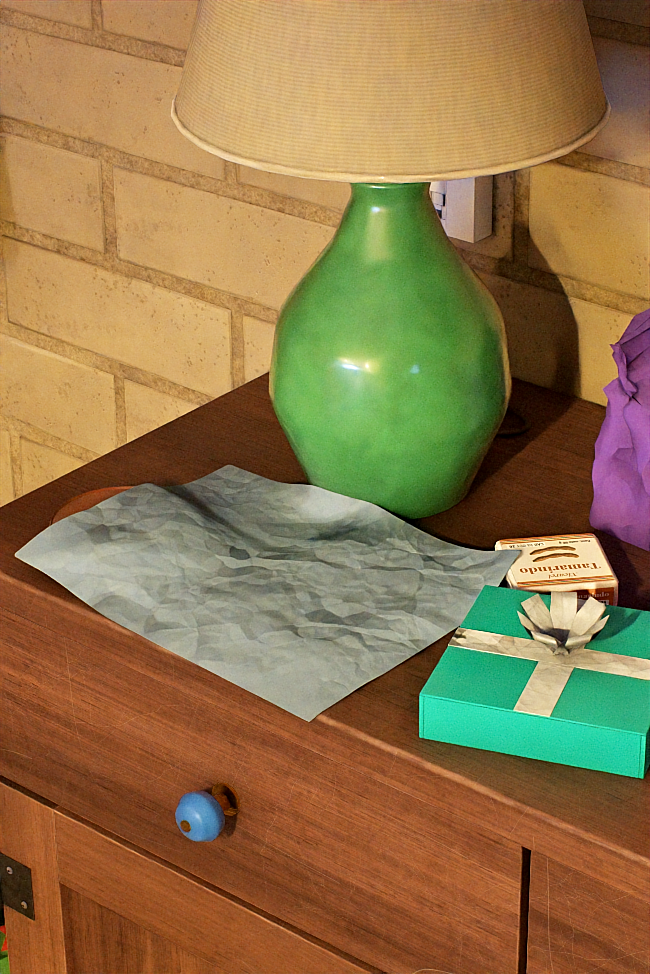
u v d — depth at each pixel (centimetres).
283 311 166.8
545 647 146.5
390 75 146.6
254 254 205.0
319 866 155.2
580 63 153.8
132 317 217.9
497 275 188.6
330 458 165.6
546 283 185.7
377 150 147.6
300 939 159.4
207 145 153.3
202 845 162.6
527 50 149.2
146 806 165.1
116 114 209.7
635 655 146.8
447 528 168.1
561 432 181.3
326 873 155.0
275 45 148.5
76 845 172.4
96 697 164.2
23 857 177.5
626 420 163.2
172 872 166.0
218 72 152.4
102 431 226.9
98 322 221.2
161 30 202.1
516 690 143.5
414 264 162.0
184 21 199.9
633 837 135.4
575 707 141.7
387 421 162.3
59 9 209.4
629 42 172.5
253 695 150.3
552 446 179.3
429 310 161.7
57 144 216.4
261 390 188.6
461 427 164.0
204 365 214.1
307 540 166.1
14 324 229.4
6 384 233.7
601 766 141.1
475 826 144.2
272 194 201.2
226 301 209.6
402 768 143.8
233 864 161.1
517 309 188.0
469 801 141.0
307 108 148.2
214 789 159.0
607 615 151.1
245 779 156.9
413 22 145.9
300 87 148.1
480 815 140.8
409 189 160.8
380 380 161.3
